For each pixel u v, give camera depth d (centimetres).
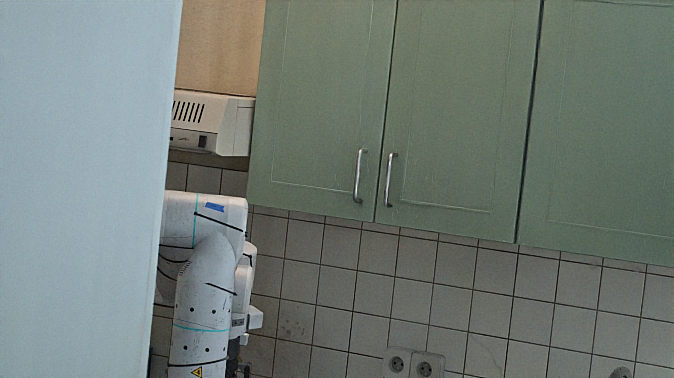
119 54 175.4
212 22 401.4
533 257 365.0
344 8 348.8
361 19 347.0
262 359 396.4
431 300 376.2
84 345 176.5
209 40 401.9
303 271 390.8
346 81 349.0
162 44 183.0
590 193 325.5
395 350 376.2
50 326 170.3
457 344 373.6
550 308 363.5
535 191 330.6
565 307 361.9
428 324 376.7
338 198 350.4
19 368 166.3
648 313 353.6
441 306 375.1
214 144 347.7
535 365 365.4
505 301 368.2
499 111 333.7
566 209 327.8
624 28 321.7
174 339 289.1
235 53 398.7
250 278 325.0
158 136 184.7
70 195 170.5
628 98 321.6
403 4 342.6
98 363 179.5
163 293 321.7
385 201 341.6
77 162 170.9
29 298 166.3
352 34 348.1
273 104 357.0
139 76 179.5
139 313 185.9
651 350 353.5
